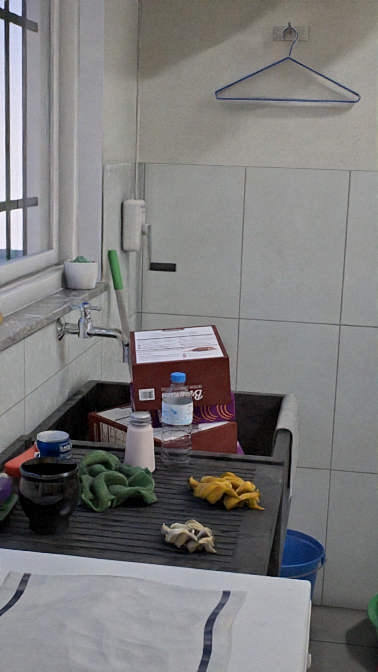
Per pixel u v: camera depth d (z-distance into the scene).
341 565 2.849
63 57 2.236
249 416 2.224
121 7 2.400
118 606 1.109
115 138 2.426
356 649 2.639
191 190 2.702
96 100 2.283
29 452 1.640
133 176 2.641
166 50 2.641
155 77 2.661
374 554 2.824
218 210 2.700
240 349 2.770
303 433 2.788
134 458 1.644
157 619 1.082
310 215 2.659
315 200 2.649
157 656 1.003
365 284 2.671
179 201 2.714
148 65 2.658
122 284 2.413
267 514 1.499
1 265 1.964
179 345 1.953
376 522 2.804
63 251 2.331
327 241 2.665
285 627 1.074
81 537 1.384
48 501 1.359
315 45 2.572
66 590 1.144
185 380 1.845
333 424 2.768
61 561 1.225
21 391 1.799
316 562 2.587
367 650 2.635
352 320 2.697
